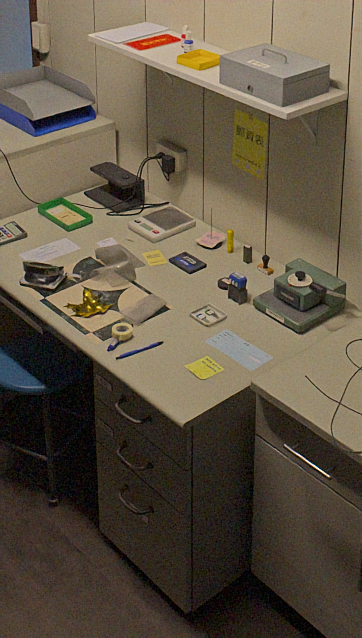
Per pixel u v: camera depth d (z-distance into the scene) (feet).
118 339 8.660
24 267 9.435
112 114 11.805
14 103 11.297
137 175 10.880
